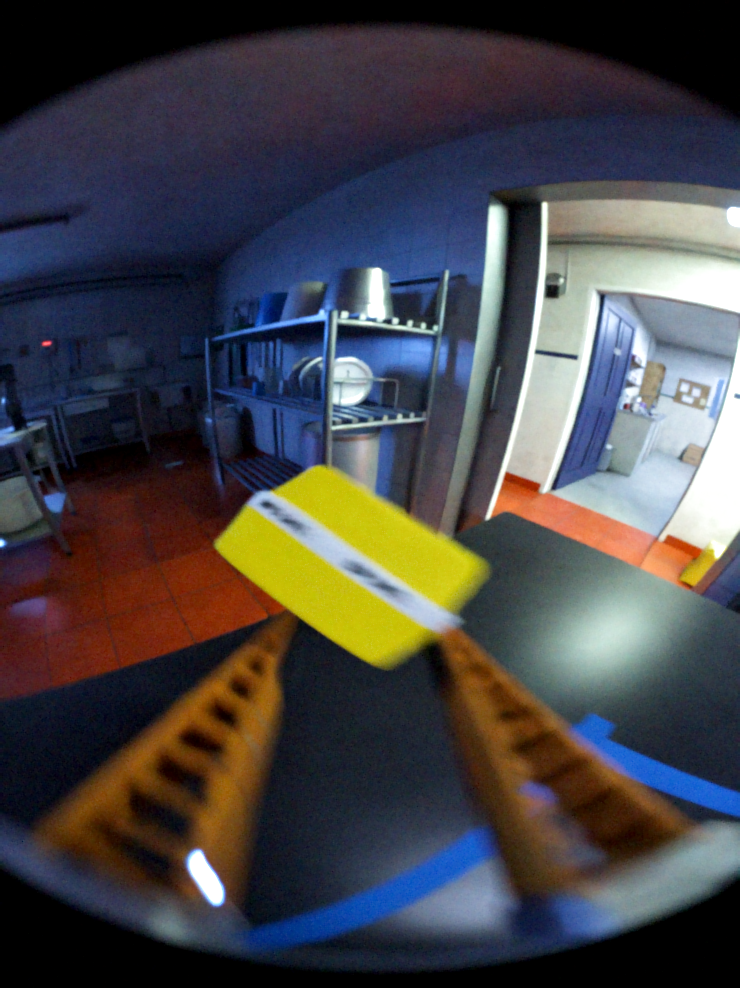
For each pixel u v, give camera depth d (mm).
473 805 117
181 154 474
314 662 244
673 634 258
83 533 1594
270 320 1370
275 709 63
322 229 1340
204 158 566
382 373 1486
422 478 1544
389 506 85
